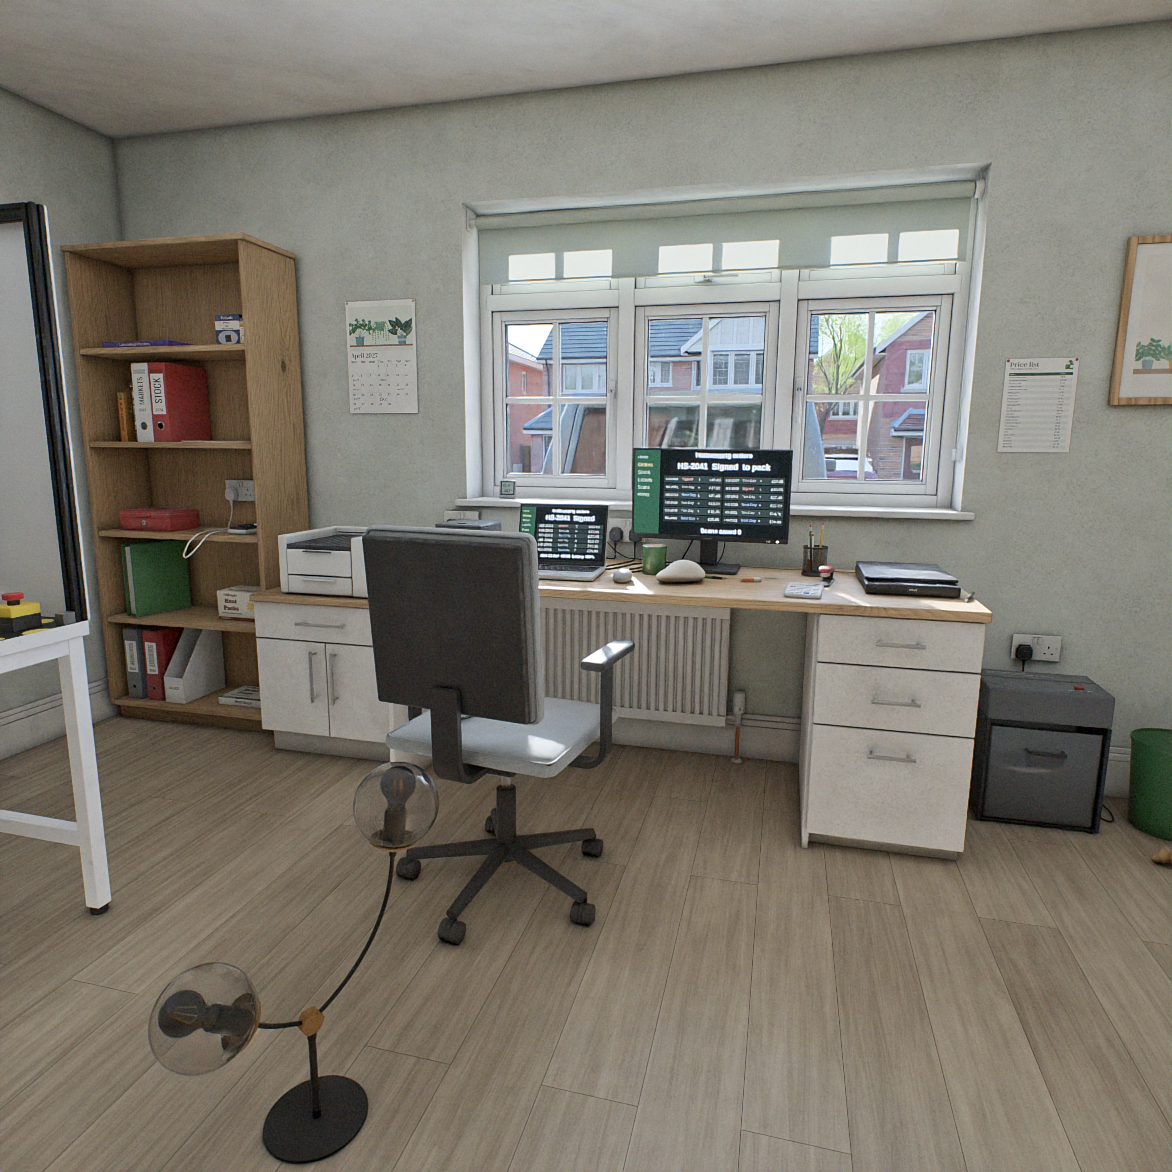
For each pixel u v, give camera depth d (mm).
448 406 2966
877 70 2419
